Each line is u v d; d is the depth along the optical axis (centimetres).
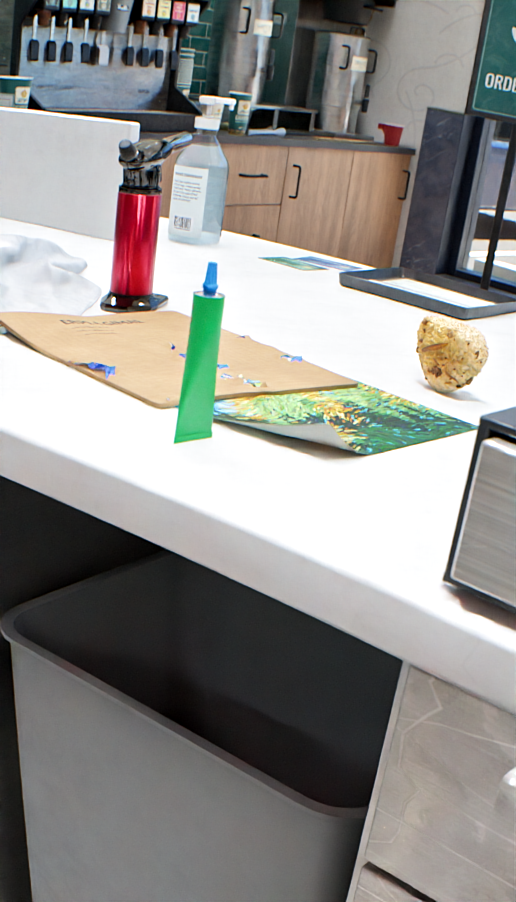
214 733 124.3
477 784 64.8
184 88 385.9
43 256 119.9
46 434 75.5
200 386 74.3
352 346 107.1
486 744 63.2
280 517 67.8
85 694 92.8
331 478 74.6
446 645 60.8
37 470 75.7
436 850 69.0
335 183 420.8
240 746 122.5
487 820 65.5
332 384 92.4
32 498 96.7
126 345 94.8
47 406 80.6
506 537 56.9
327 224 431.0
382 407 90.2
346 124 436.8
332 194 423.1
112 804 97.7
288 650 113.0
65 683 93.9
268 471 74.1
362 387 94.3
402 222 469.0
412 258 473.5
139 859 99.0
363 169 429.1
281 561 65.7
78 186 143.0
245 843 88.4
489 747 63.1
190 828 92.1
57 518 100.5
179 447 76.0
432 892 70.7
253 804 85.5
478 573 59.0
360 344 108.3
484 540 57.9
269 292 124.7
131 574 108.4
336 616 64.9
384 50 431.9
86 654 108.6
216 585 115.5
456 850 68.0
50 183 145.8
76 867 106.6
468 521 58.0
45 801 104.7
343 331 112.2
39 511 98.2
